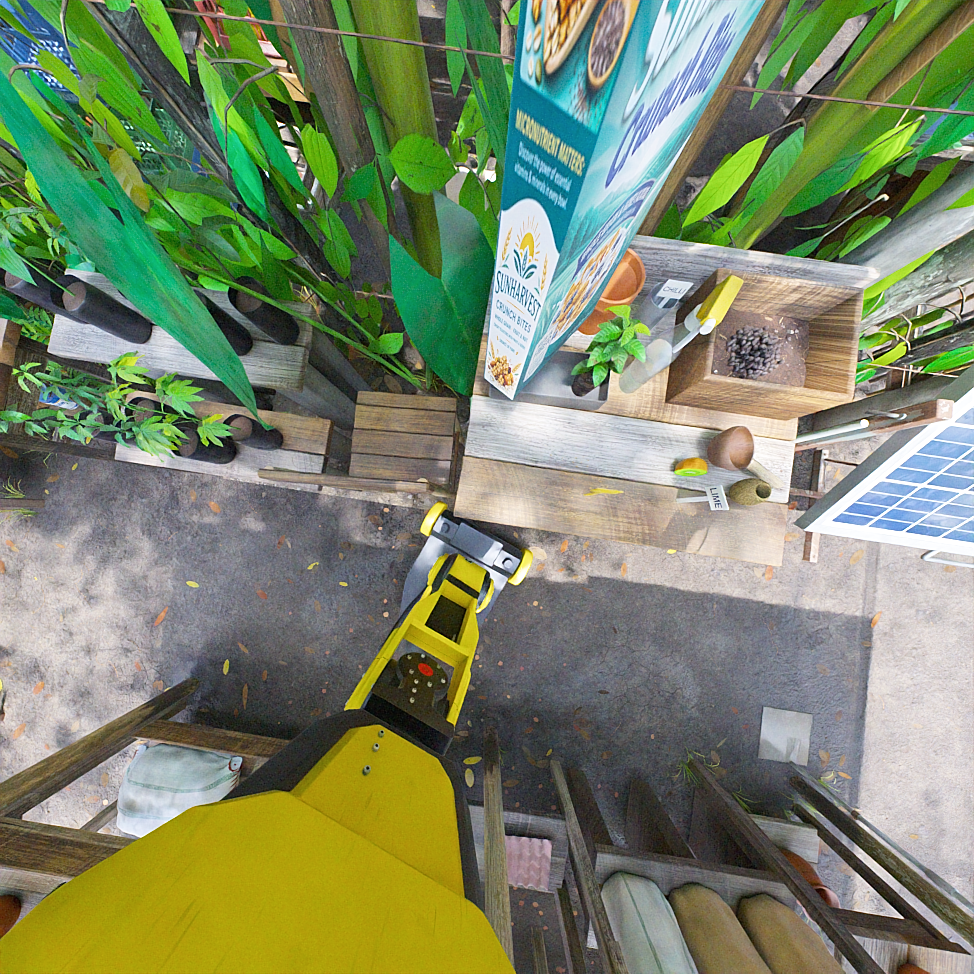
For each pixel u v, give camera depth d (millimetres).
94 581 1317
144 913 92
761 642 1287
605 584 1303
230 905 102
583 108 107
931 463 515
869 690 1275
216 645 1301
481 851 1027
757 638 1288
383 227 672
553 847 1026
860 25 1418
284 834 129
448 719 372
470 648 460
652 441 545
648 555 1308
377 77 512
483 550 1121
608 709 1278
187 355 756
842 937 728
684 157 478
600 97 102
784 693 1277
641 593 1300
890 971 816
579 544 1312
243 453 926
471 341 654
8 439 774
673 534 537
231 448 904
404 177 572
